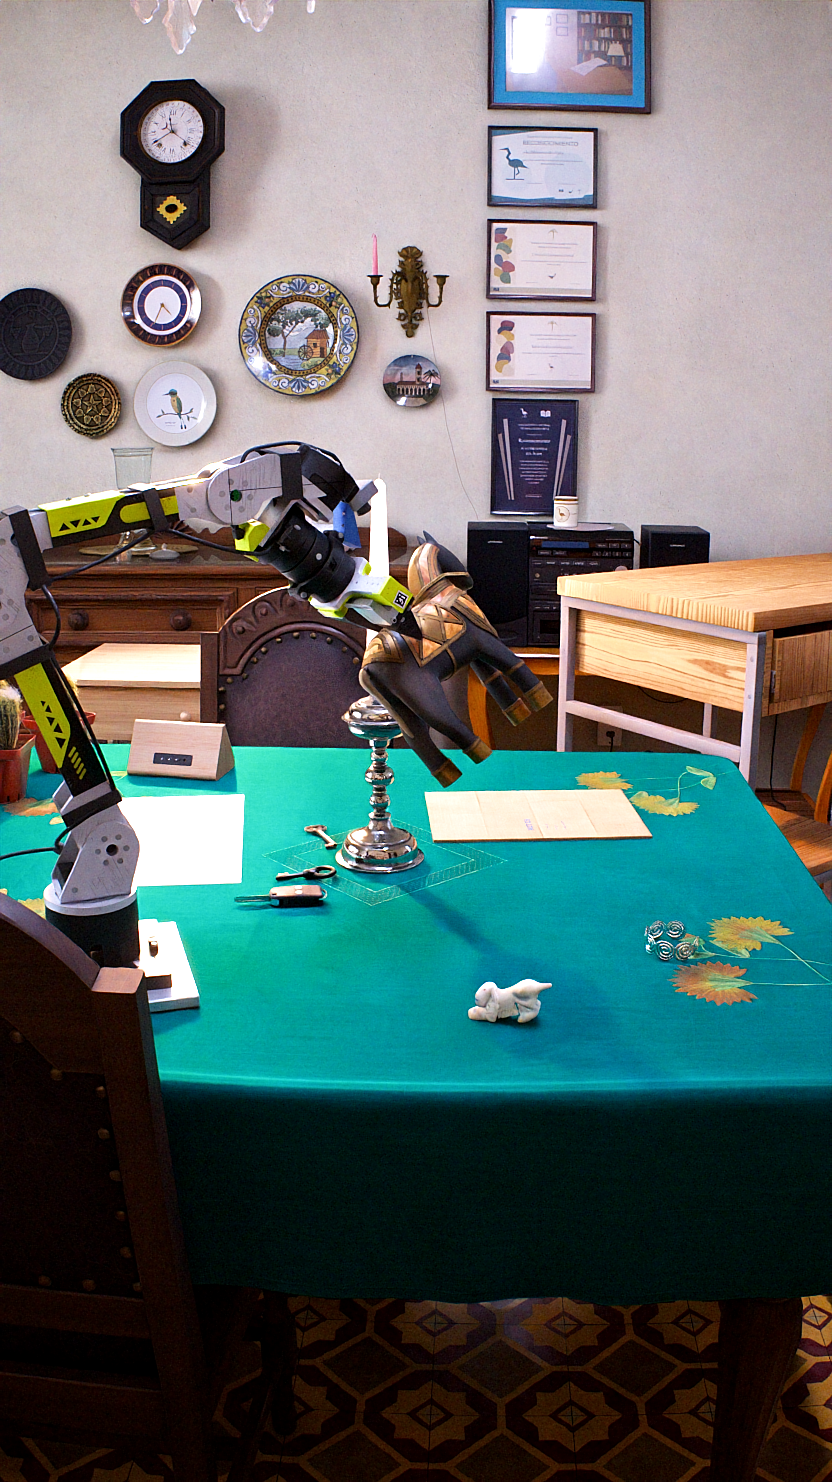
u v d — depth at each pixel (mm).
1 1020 908
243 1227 1069
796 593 2288
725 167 3355
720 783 1911
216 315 3504
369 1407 1584
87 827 1175
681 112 3321
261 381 3503
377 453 3588
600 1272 1056
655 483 3583
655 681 2326
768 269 3422
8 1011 900
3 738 1776
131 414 3579
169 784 1892
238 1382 1624
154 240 3454
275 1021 1163
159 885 1492
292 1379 1636
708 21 3251
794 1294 1062
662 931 1350
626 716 2382
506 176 3374
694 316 3464
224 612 3199
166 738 1935
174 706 2497
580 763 2022
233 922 1389
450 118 3349
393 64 3314
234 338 3519
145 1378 1082
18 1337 1108
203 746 1921
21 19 3294
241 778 1927
